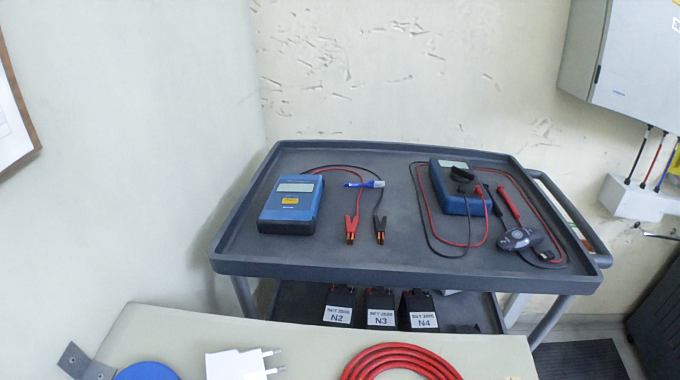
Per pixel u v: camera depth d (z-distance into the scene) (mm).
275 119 800
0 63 122
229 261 398
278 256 429
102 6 215
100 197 283
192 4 375
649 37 303
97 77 243
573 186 756
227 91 563
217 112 535
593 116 596
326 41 637
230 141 611
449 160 566
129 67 287
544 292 352
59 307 233
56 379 222
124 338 295
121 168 311
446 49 599
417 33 587
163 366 255
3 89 132
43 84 181
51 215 220
